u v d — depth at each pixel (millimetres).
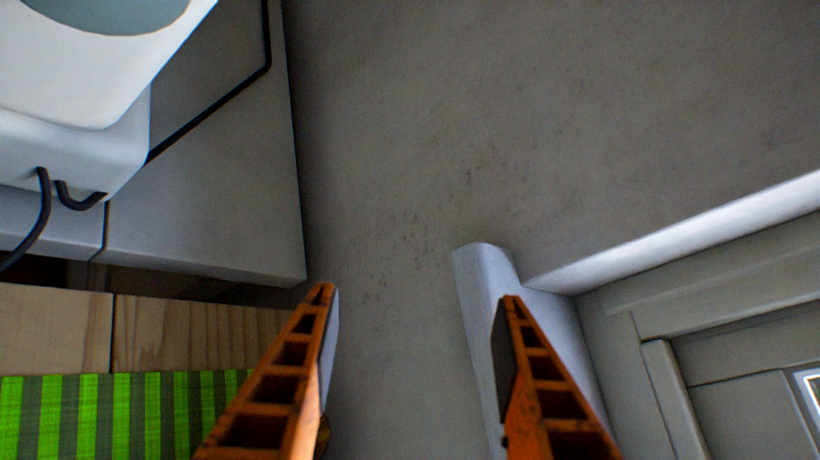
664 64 344
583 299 442
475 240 418
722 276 374
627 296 414
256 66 572
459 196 437
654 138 339
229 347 443
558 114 390
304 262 516
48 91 271
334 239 534
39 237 348
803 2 298
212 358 428
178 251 419
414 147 483
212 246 445
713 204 309
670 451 378
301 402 96
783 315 368
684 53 337
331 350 126
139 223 403
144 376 381
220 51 540
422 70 496
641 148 344
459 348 408
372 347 470
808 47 292
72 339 357
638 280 411
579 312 442
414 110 493
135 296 400
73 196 353
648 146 341
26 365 332
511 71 426
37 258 1001
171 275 588
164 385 389
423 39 503
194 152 467
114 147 323
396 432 434
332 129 572
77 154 314
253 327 468
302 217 578
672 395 382
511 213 400
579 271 378
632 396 402
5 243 346
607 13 379
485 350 340
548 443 93
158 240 410
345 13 598
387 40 539
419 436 418
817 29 291
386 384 451
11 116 285
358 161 533
